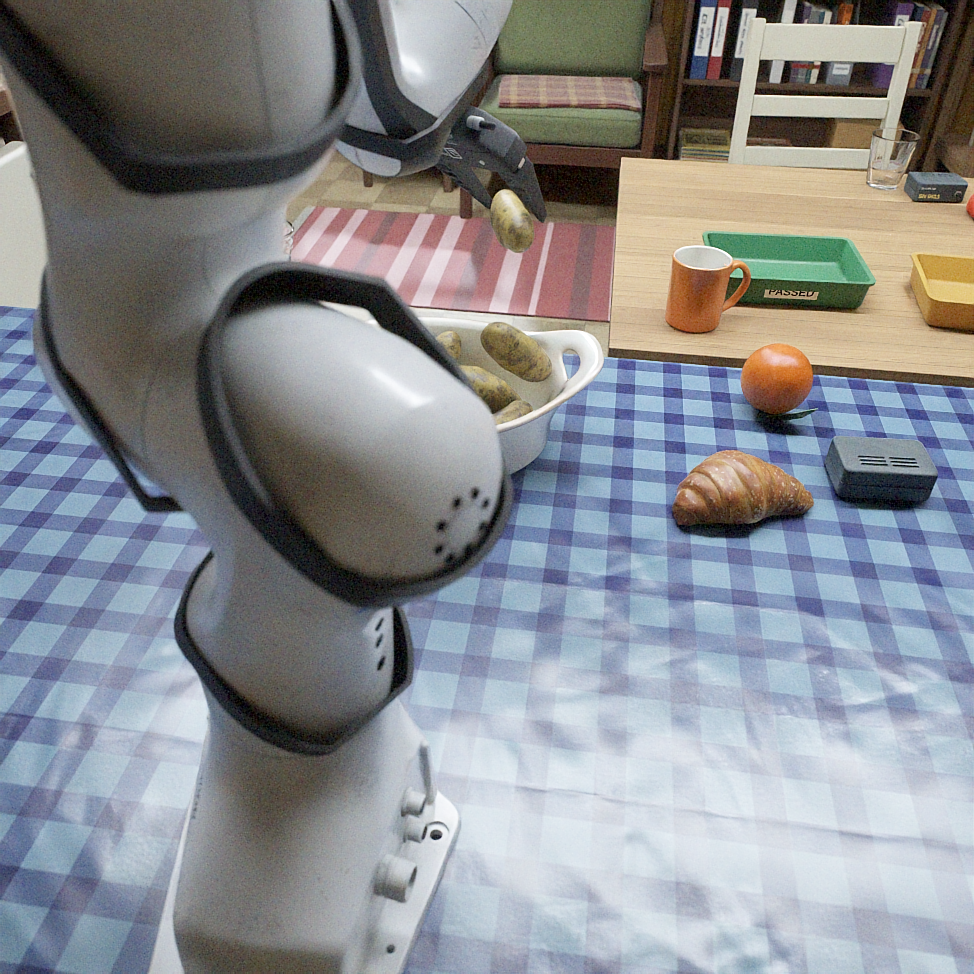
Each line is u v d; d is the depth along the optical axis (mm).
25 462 911
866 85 3458
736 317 1240
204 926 476
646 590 776
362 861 493
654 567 799
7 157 1576
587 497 878
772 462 929
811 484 900
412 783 546
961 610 762
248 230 364
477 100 3455
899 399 1031
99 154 262
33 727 653
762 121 3810
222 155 267
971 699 686
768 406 963
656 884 565
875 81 3451
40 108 270
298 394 317
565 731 657
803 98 2054
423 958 527
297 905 474
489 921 545
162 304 352
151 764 630
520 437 861
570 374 1065
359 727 469
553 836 591
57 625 733
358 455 305
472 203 3439
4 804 603
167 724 657
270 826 483
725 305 1218
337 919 478
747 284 1202
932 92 3398
